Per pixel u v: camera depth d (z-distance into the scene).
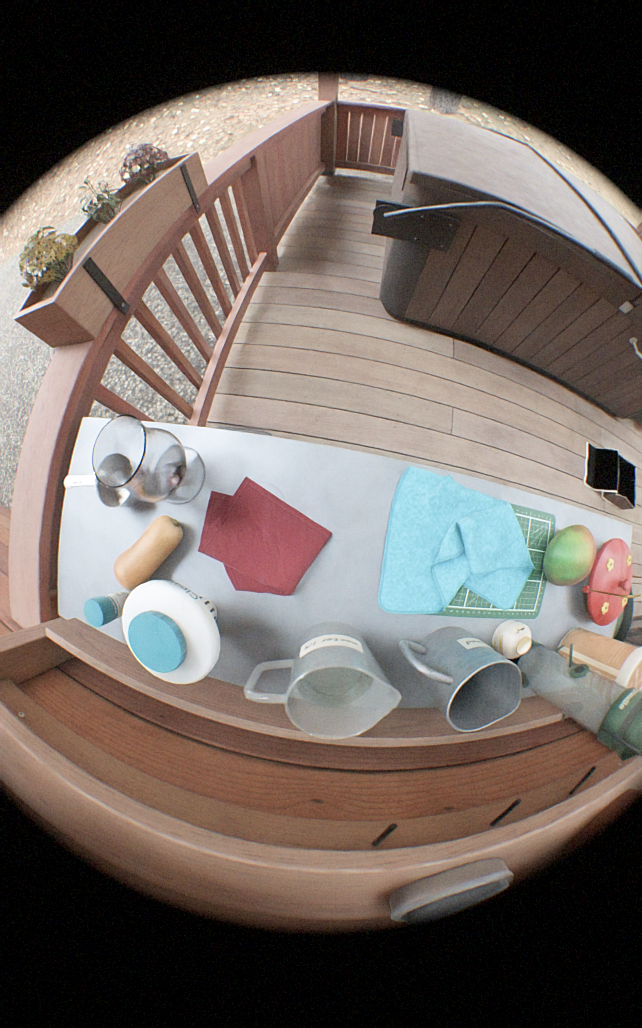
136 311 0.599
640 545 1.299
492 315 1.062
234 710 0.327
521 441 1.336
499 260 0.719
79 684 0.320
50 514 0.403
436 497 0.395
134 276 0.430
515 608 0.407
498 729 0.308
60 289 0.252
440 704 0.277
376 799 0.253
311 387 1.344
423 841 0.151
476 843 0.075
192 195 0.409
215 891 0.059
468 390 1.352
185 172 0.324
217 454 0.425
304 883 0.064
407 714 0.377
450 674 0.287
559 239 0.469
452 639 0.355
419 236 0.730
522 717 0.327
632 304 0.515
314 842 0.156
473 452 1.328
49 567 0.404
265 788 0.256
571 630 0.401
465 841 0.080
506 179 0.447
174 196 0.361
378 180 1.536
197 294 0.875
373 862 0.073
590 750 0.243
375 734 0.319
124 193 0.309
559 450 1.337
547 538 0.416
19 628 0.352
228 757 0.306
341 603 0.411
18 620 0.358
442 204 0.534
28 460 0.384
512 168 0.466
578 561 0.330
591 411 1.363
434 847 0.080
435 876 0.061
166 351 0.851
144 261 0.432
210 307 0.994
